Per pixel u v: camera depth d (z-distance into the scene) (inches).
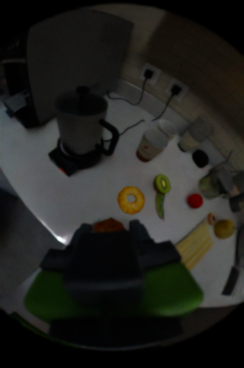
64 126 7.05
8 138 10.60
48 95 9.83
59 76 8.91
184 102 15.33
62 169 10.00
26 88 8.45
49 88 9.20
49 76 7.97
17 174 9.46
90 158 10.39
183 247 10.56
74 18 2.93
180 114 17.33
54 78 8.65
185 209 13.18
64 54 6.87
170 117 18.56
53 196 9.81
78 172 11.52
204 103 13.27
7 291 17.52
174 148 17.74
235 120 11.33
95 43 7.81
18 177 9.38
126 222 10.67
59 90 10.51
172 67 11.95
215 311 14.40
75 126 6.93
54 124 13.35
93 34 6.35
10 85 9.86
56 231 8.62
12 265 25.17
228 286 8.97
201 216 13.46
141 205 11.66
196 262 10.01
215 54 6.08
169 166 15.49
